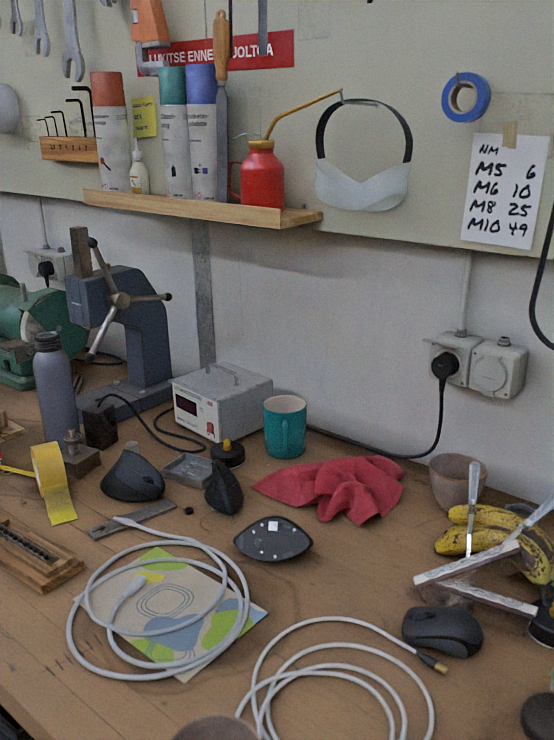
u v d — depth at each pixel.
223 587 0.885
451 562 0.939
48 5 1.435
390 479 1.083
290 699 0.730
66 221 1.723
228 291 1.409
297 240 1.247
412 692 0.735
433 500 1.086
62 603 0.878
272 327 1.357
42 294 1.438
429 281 1.093
